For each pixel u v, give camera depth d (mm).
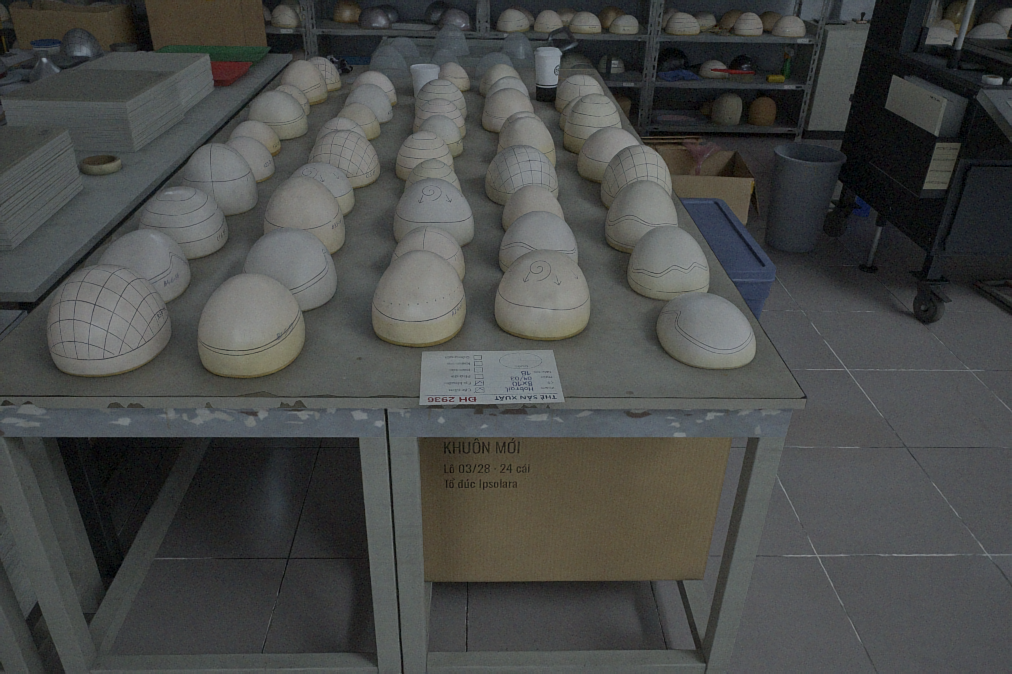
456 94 2460
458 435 1198
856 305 3084
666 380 1203
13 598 1388
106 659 1465
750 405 1171
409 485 1245
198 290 1429
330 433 1189
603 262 1576
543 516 1561
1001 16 4810
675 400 1163
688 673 1496
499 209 1820
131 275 1208
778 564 1887
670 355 1267
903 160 2836
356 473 2142
